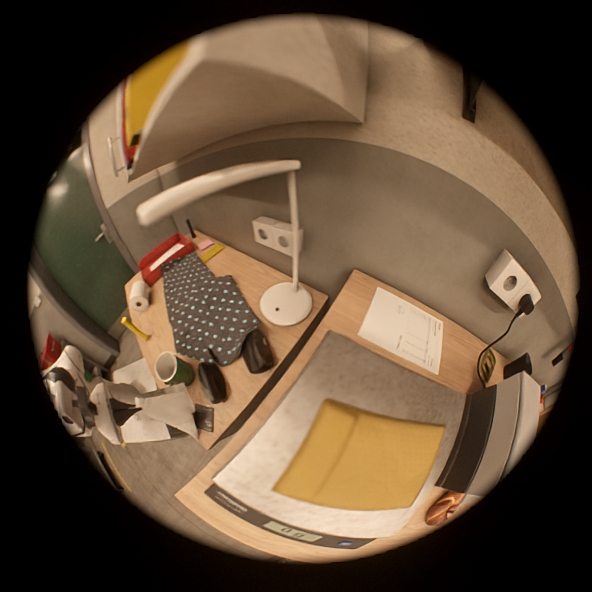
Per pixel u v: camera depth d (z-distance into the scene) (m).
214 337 0.416
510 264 0.106
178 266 0.614
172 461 0.366
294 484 0.078
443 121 0.075
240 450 0.108
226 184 0.134
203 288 0.508
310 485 0.077
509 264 0.108
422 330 0.282
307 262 0.497
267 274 0.600
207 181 0.114
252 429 0.167
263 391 0.379
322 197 0.321
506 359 0.176
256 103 0.089
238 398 0.316
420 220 0.229
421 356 0.244
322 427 0.131
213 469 0.103
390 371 0.179
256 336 0.379
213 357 0.376
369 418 0.136
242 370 0.367
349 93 0.088
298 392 0.165
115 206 0.482
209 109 0.071
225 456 0.126
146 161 0.167
